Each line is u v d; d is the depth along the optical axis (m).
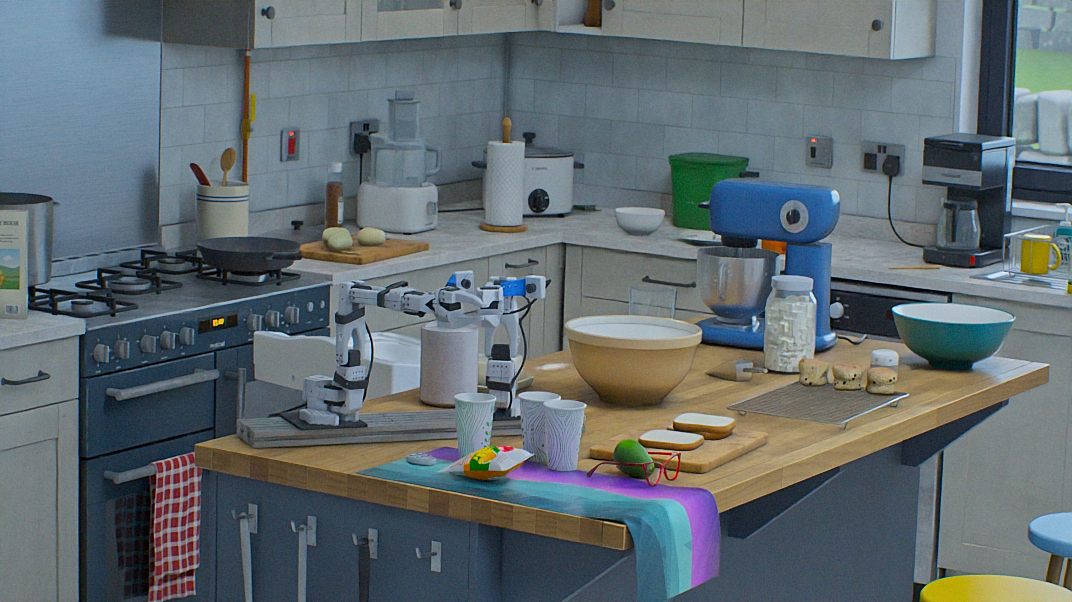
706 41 8.181
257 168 7.861
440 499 4.786
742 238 6.359
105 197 7.298
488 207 8.140
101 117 7.248
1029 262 7.567
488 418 4.997
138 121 7.383
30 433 6.252
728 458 5.102
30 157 7.020
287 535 5.006
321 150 8.122
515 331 5.208
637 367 5.523
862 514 6.189
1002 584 5.382
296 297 7.071
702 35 8.186
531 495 4.775
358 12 7.660
